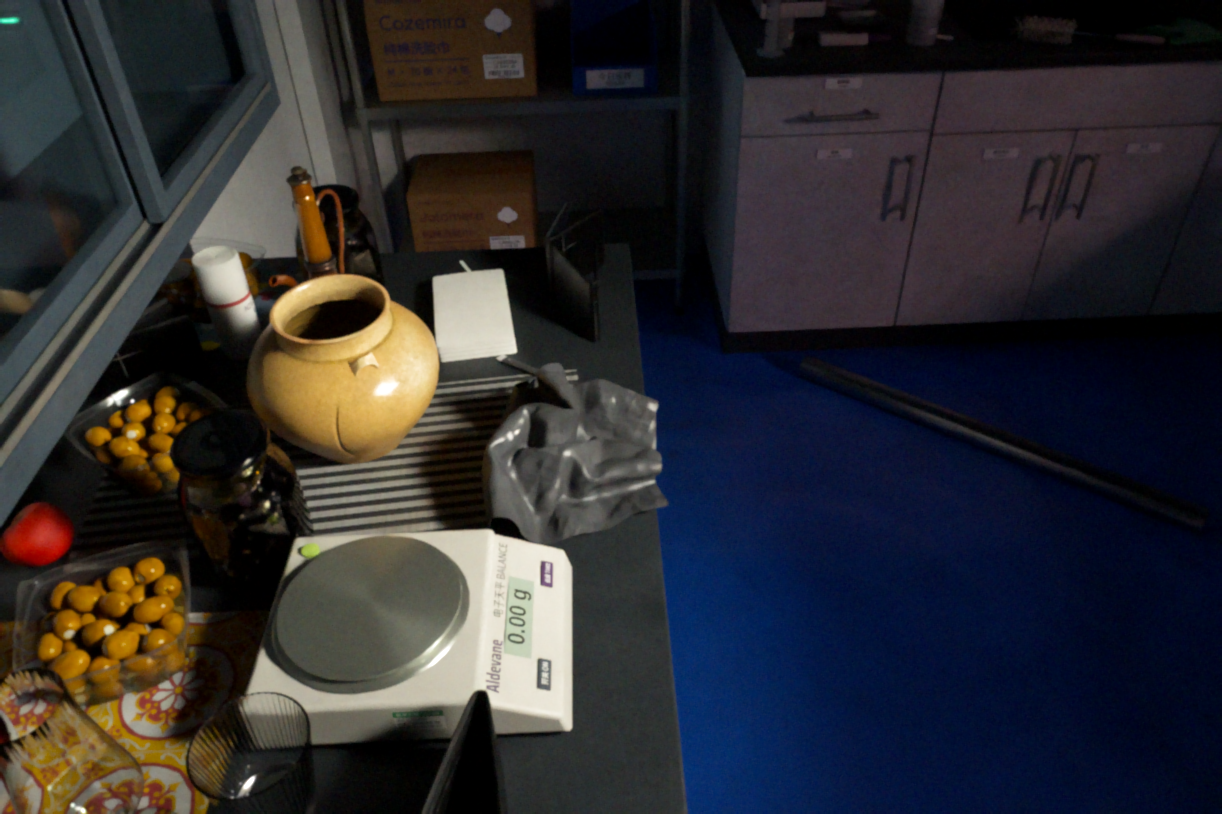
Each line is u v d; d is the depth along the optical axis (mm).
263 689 744
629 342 1222
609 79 2400
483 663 765
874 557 2044
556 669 788
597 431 1062
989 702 1755
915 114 2177
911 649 1853
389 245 2640
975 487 2209
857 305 2502
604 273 1362
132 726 790
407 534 874
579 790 737
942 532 2098
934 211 2336
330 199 1201
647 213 3004
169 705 805
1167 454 2284
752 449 2334
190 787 745
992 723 1720
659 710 791
